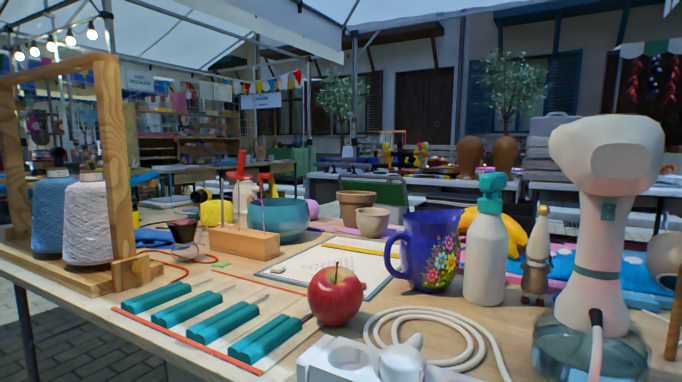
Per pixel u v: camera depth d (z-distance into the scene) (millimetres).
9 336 1832
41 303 2203
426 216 631
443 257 547
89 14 3711
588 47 5796
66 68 590
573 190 2123
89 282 558
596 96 5833
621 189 307
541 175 2264
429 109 7365
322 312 445
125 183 579
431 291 574
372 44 7550
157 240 850
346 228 999
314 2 2894
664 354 400
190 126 11170
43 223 653
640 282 573
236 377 367
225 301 539
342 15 3231
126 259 584
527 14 5731
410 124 7580
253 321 479
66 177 683
